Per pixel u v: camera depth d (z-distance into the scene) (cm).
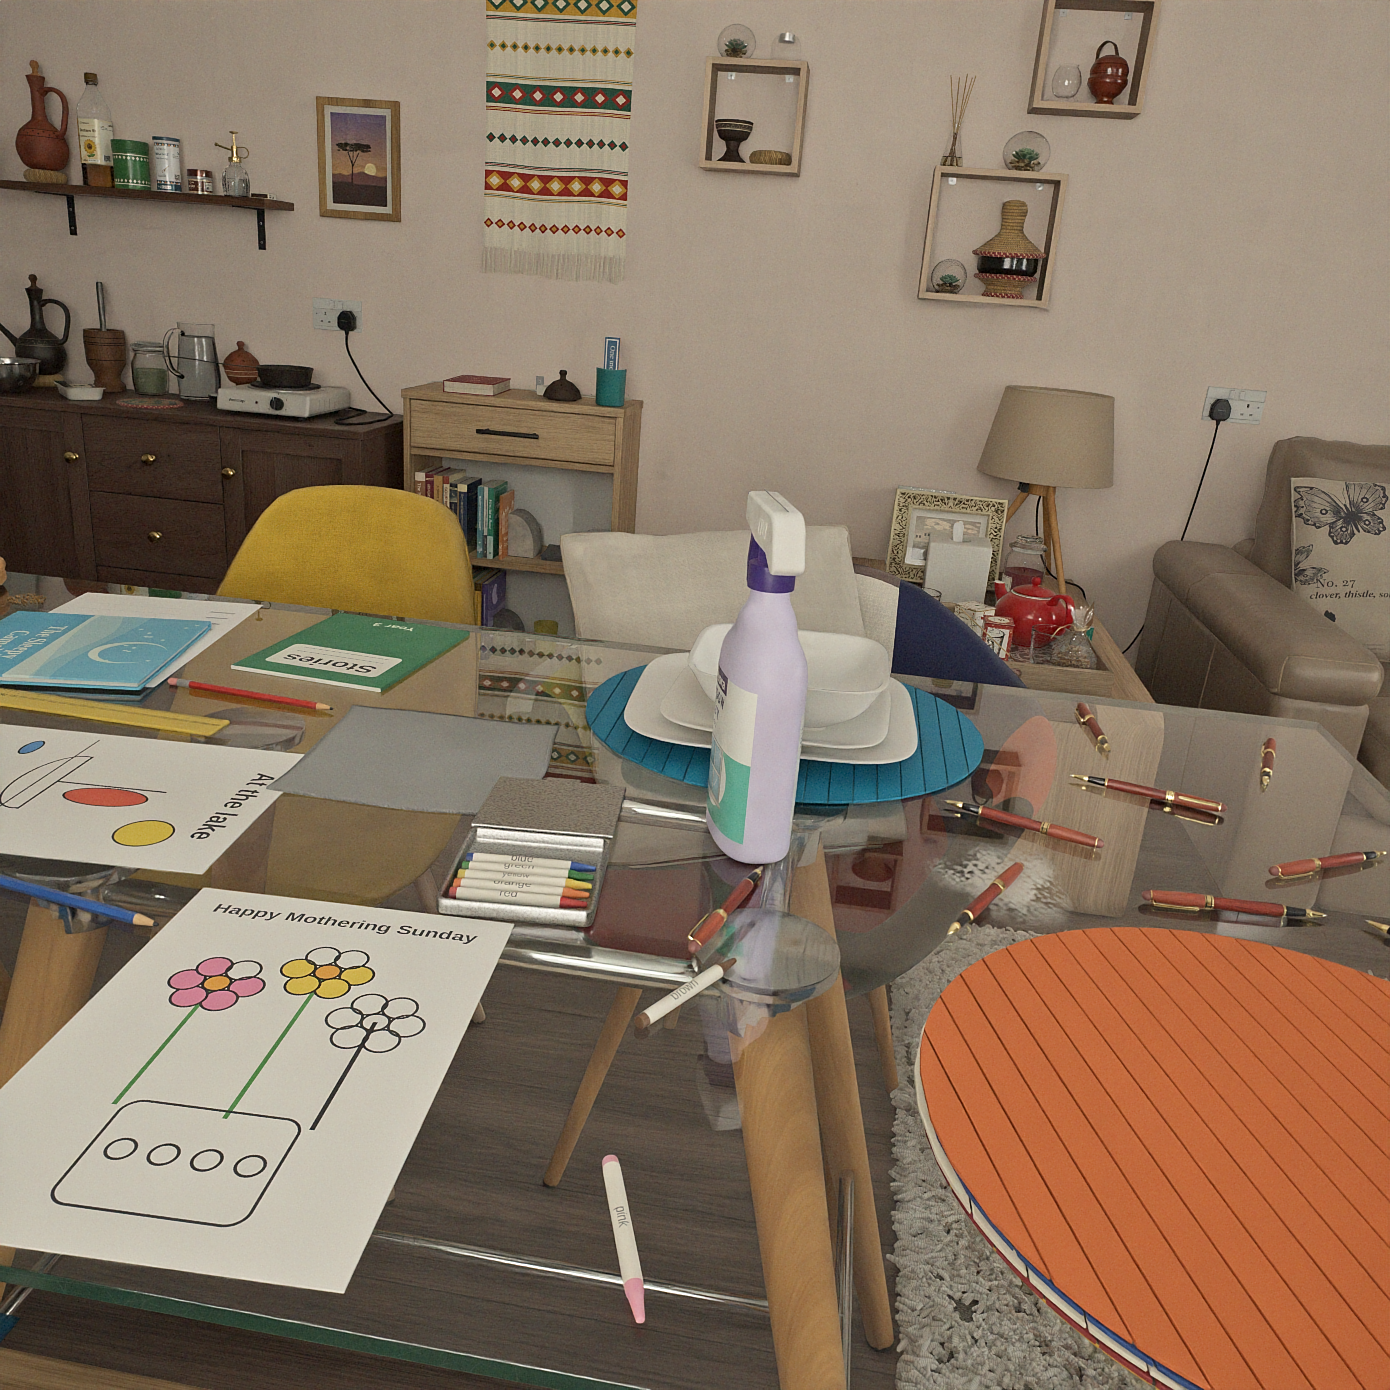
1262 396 304.9
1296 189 289.6
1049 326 308.1
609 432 307.4
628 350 326.6
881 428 323.0
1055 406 282.6
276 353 342.1
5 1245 49.6
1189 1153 57.9
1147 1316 48.2
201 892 77.3
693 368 325.5
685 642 148.1
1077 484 285.2
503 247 322.1
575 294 323.9
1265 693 226.1
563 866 82.4
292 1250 50.3
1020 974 72.0
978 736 114.6
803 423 325.7
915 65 293.5
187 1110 57.9
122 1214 51.4
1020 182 298.3
